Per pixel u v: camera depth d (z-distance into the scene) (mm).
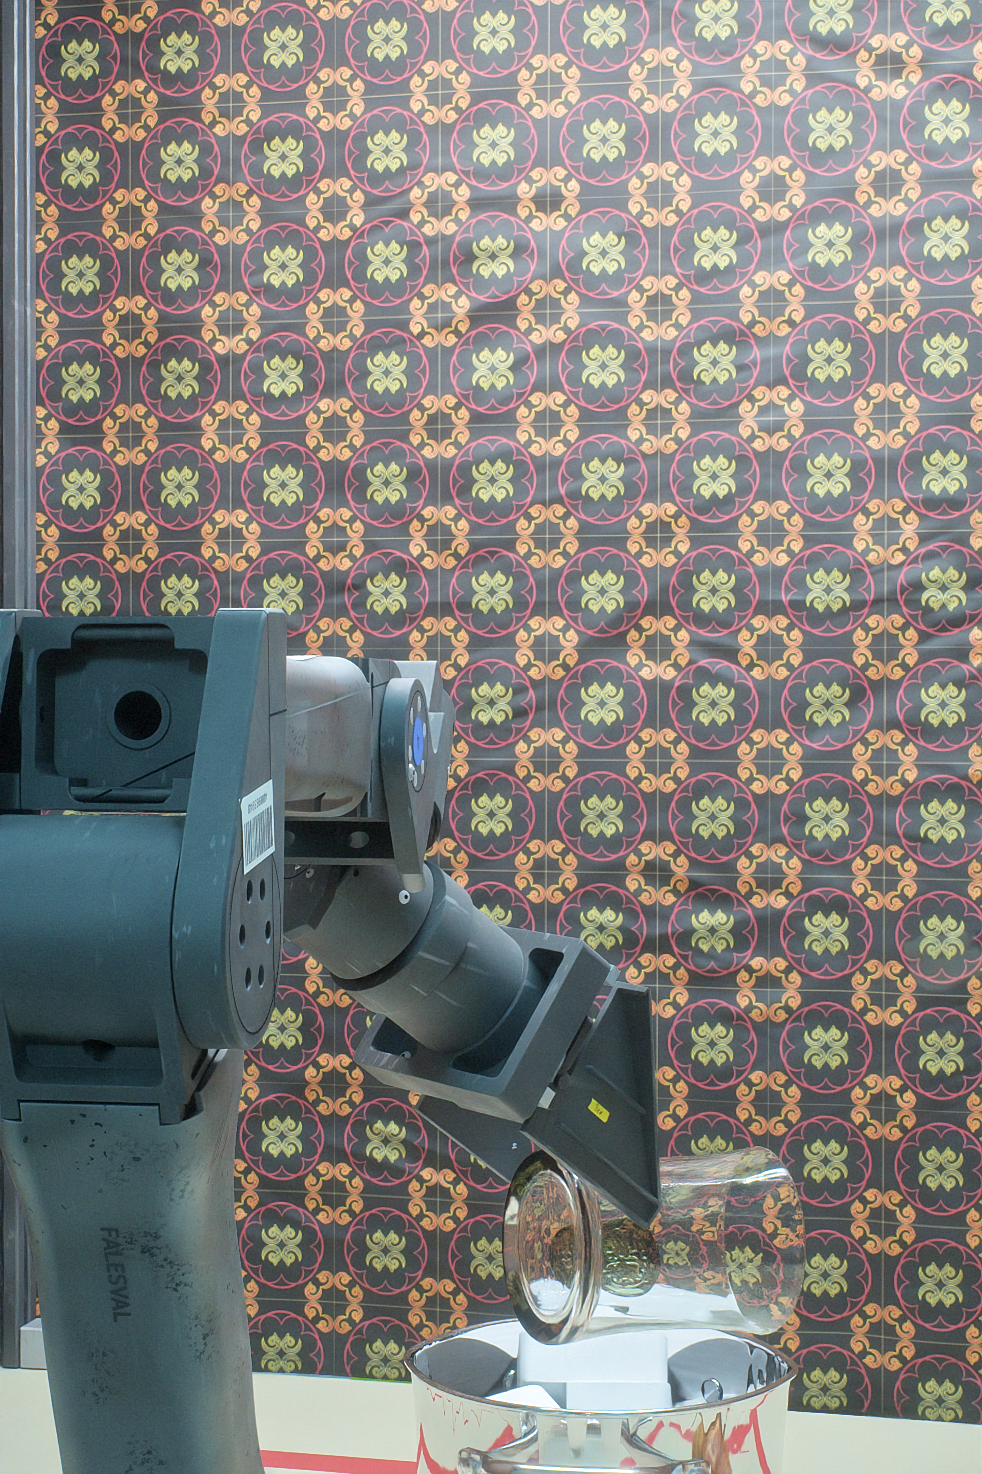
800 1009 1552
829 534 1546
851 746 1545
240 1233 1638
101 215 1656
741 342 1552
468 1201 1600
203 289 1636
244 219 1630
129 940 659
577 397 1577
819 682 1548
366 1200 1620
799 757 1550
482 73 1587
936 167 1521
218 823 667
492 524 1589
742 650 1555
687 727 1565
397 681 923
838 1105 1551
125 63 1649
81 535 1663
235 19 1629
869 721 1540
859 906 1545
